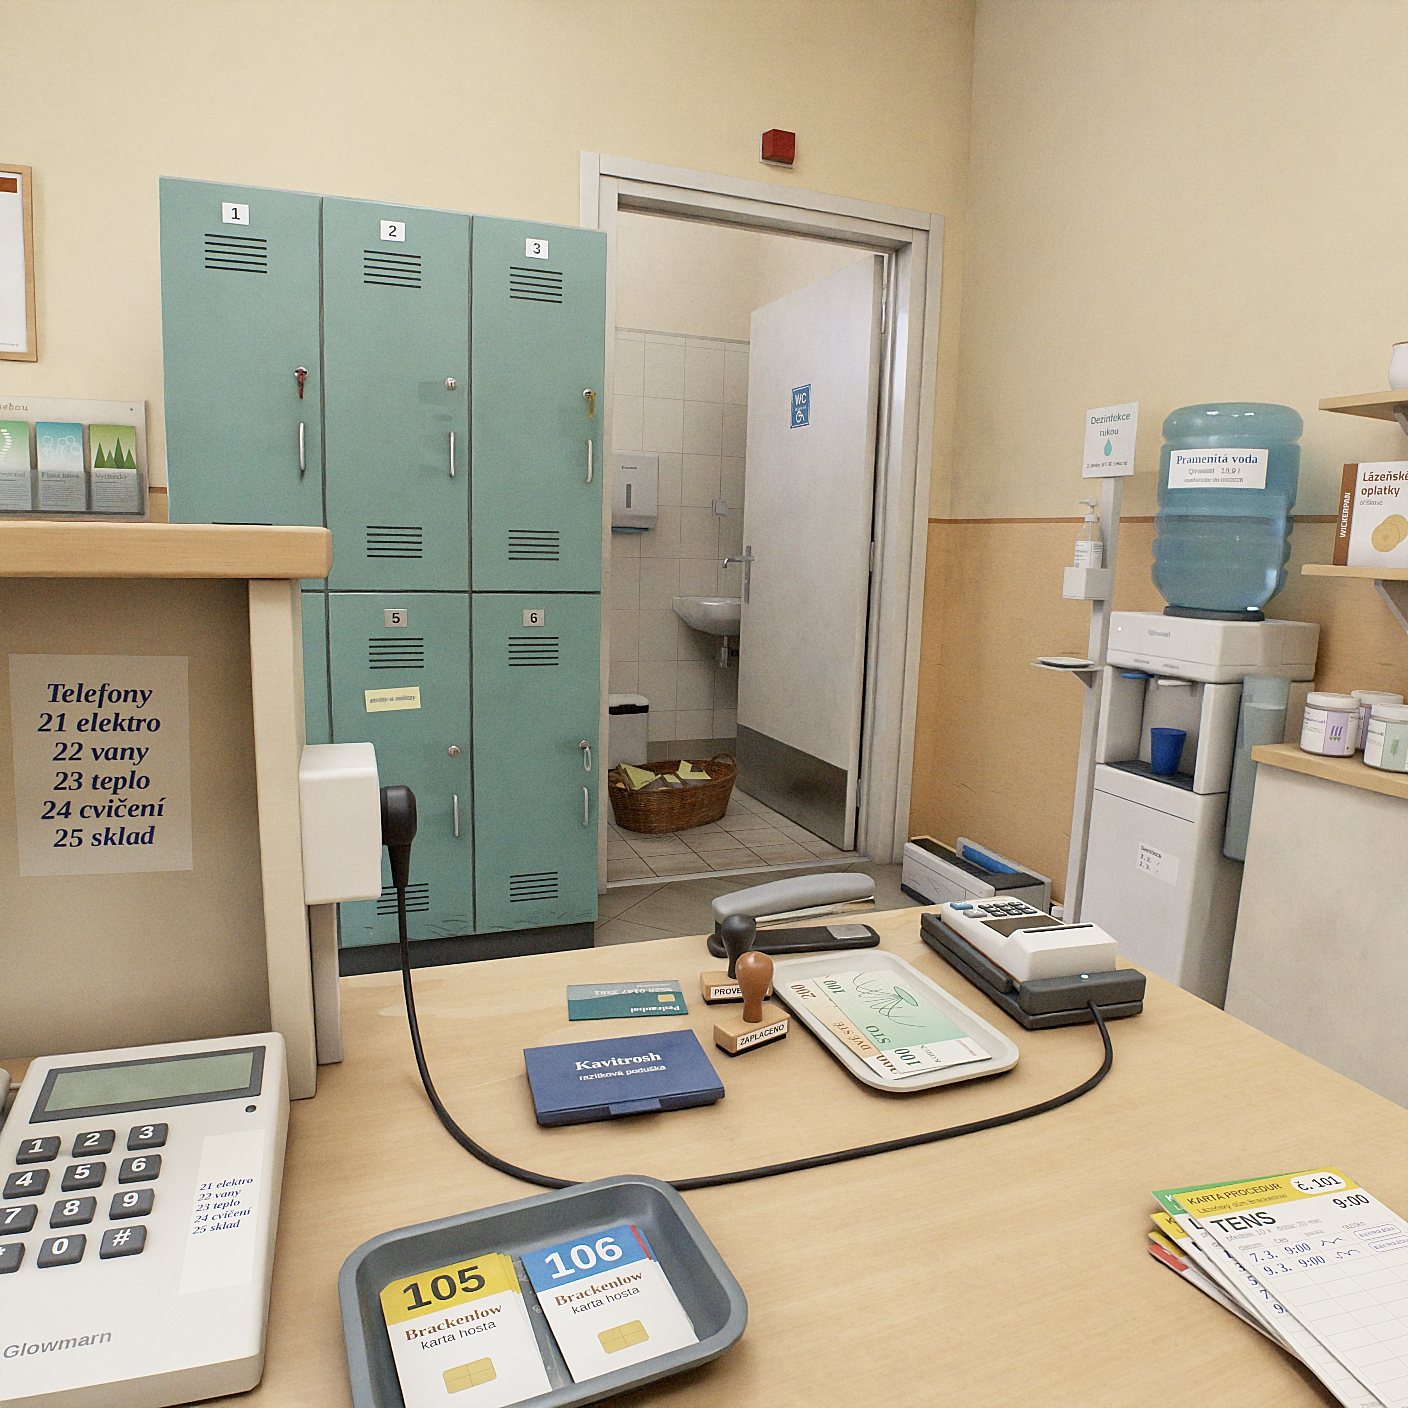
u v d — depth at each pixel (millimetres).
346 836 556
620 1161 519
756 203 2770
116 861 592
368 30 2338
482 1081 592
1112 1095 594
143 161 2211
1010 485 2879
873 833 3312
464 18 2413
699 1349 368
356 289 2024
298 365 2008
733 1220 475
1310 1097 592
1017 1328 408
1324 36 1861
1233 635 1823
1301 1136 550
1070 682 2664
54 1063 486
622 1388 351
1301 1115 572
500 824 2328
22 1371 334
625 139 2611
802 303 3547
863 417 3193
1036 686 2799
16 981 582
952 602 3178
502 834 2334
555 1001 701
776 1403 368
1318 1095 594
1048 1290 430
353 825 556
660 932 2667
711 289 4487
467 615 2221
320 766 556
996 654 2969
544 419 2213
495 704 2278
